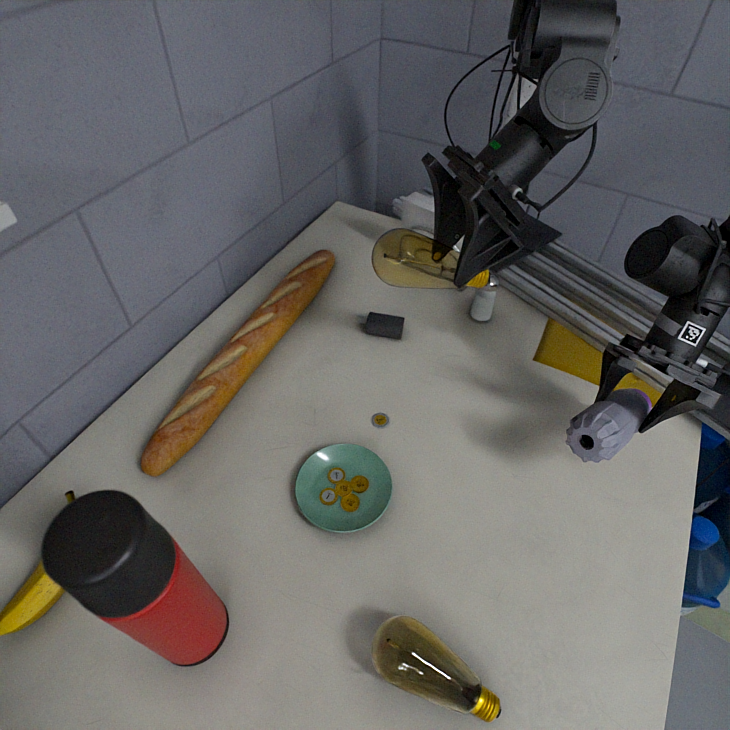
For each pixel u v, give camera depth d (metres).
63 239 0.577
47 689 0.474
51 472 0.634
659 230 0.476
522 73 0.442
